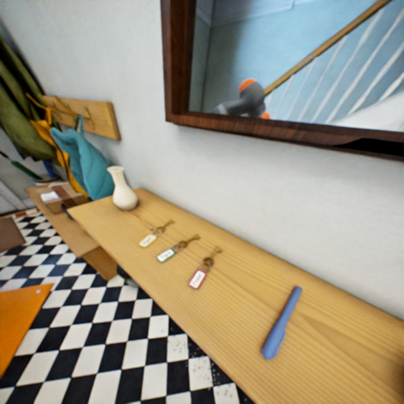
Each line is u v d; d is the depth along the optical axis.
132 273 0.255
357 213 0.193
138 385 0.607
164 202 0.465
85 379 0.607
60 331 0.726
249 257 0.309
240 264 0.292
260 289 0.252
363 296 0.251
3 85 0.566
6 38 0.547
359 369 0.179
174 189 0.419
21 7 0.389
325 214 0.217
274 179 0.234
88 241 0.725
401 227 0.175
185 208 0.439
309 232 0.247
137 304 0.858
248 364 0.173
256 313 0.220
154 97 0.288
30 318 0.750
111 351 0.684
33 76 0.587
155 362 0.667
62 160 0.685
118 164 0.554
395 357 0.191
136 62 0.270
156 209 0.428
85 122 0.488
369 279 0.229
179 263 0.281
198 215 0.417
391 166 0.154
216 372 0.658
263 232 0.307
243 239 0.357
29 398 0.556
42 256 1.062
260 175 0.244
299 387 0.162
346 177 0.180
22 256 1.047
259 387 0.159
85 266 1.027
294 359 0.181
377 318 0.230
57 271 0.979
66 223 0.817
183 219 0.400
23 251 1.082
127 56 0.275
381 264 0.208
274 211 0.265
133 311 0.828
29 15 0.387
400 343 0.205
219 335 0.194
